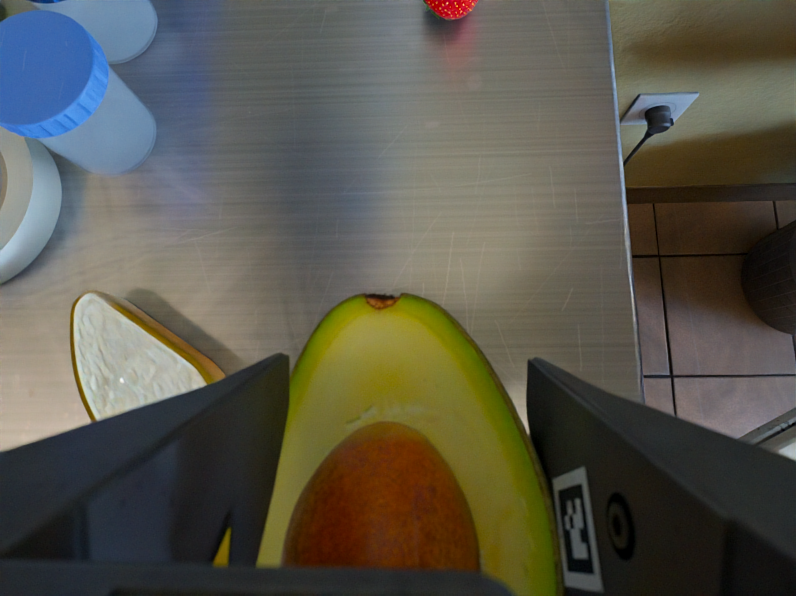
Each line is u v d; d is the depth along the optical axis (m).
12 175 0.317
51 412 0.315
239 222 0.333
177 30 0.359
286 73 0.351
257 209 0.334
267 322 0.320
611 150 0.333
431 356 0.120
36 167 0.321
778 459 0.063
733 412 1.116
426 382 0.117
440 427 0.111
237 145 0.342
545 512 0.097
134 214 0.336
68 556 0.050
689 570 0.056
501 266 0.322
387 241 0.327
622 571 0.071
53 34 0.276
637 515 0.067
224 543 0.083
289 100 0.347
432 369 0.119
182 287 0.326
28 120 0.267
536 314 0.316
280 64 0.352
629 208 1.205
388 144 0.339
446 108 0.342
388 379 0.121
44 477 0.056
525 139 0.336
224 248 0.330
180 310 0.324
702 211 1.198
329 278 0.324
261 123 0.345
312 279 0.324
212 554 0.080
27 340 0.323
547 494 0.099
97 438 0.067
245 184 0.337
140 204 0.337
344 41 0.353
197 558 0.075
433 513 0.091
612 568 0.074
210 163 0.341
